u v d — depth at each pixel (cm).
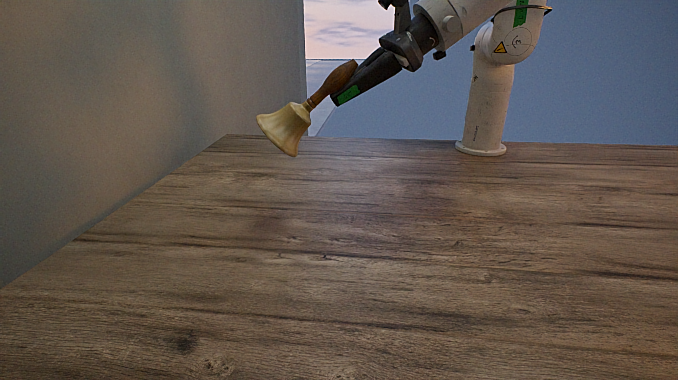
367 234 55.8
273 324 39.0
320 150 94.2
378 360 34.7
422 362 34.5
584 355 35.3
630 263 48.9
